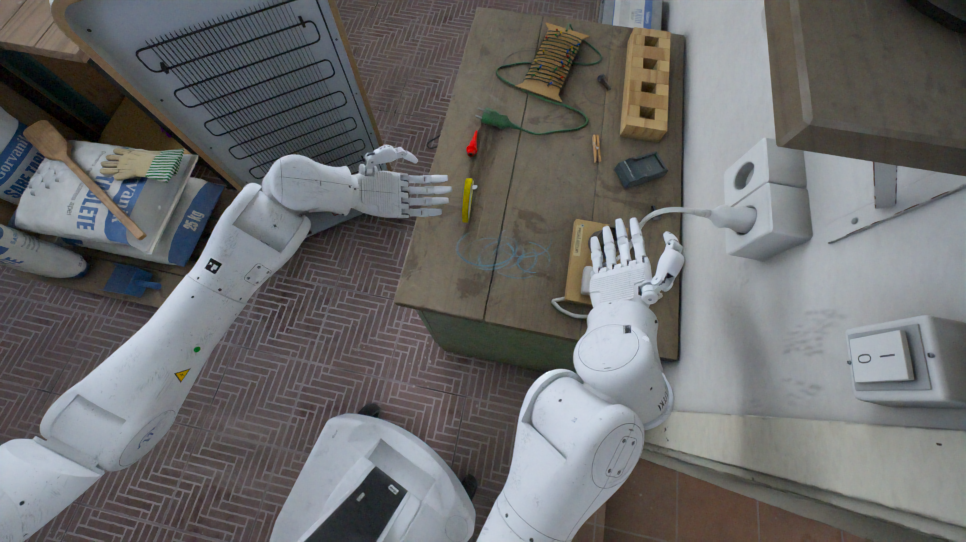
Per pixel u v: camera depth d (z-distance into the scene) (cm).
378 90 201.4
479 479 138.3
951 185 30.7
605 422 30.8
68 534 133.4
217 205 161.9
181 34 84.0
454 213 76.9
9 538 31.5
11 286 165.2
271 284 164.6
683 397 63.8
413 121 194.2
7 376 152.1
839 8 20.3
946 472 27.0
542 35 93.7
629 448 32.4
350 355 153.9
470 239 74.9
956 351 27.4
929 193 32.2
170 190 134.4
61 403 39.6
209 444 143.0
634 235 51.8
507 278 72.1
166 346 43.3
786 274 46.7
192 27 83.8
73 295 163.6
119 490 138.0
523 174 80.0
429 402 147.5
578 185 79.0
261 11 85.6
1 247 121.7
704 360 60.0
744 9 68.7
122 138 166.3
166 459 141.4
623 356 33.6
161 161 129.2
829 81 18.6
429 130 192.2
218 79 94.8
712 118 72.6
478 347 122.1
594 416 31.4
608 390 34.2
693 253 69.8
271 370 152.1
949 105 18.0
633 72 84.2
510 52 91.9
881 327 31.3
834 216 41.6
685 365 65.1
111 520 134.8
